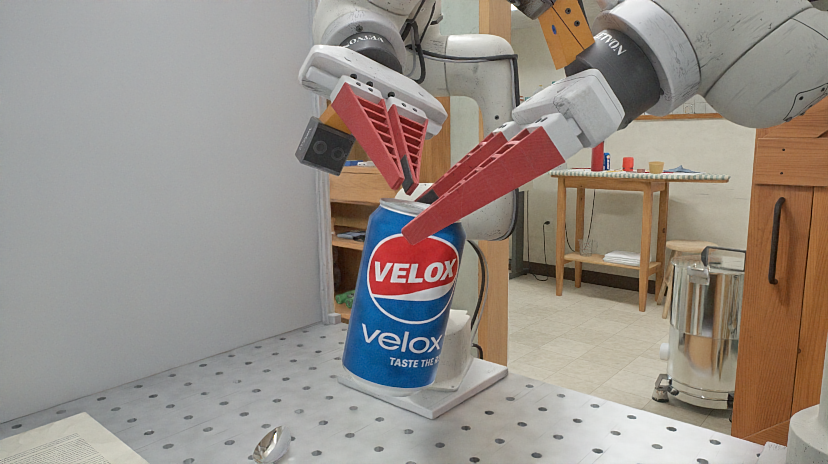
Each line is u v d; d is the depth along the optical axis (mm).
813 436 525
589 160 4290
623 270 4228
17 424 753
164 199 894
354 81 448
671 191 3927
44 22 749
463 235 364
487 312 2257
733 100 342
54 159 774
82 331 822
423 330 357
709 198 3773
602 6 360
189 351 950
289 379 884
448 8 2187
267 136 1024
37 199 763
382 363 356
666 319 3546
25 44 735
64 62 771
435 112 496
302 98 1074
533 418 752
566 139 304
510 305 3889
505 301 2347
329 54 443
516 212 783
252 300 1034
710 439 692
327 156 539
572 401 797
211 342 980
